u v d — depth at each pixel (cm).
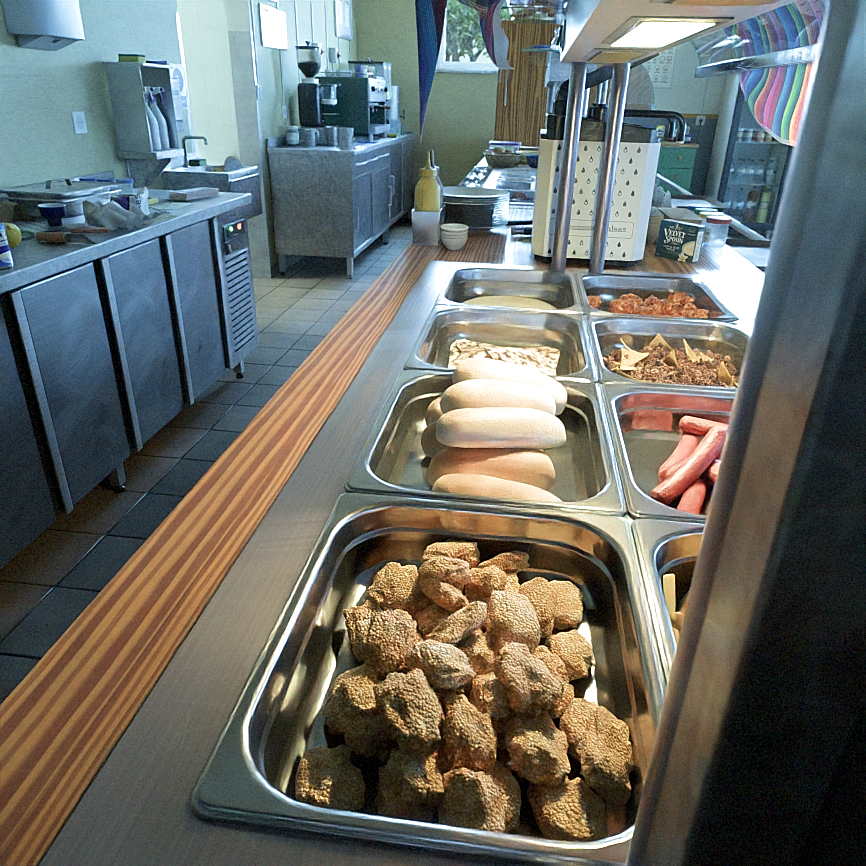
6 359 167.6
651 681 43.9
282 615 48.9
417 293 131.3
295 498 63.9
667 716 24.4
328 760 42.8
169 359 246.7
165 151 315.3
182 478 246.1
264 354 364.4
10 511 173.1
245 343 314.6
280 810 35.4
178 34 354.3
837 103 11.1
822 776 14.5
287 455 73.9
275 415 83.0
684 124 151.0
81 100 283.0
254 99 459.7
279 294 473.4
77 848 34.0
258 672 43.8
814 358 11.2
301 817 35.1
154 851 34.0
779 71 97.1
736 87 628.7
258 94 459.5
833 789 14.7
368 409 82.3
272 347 374.8
